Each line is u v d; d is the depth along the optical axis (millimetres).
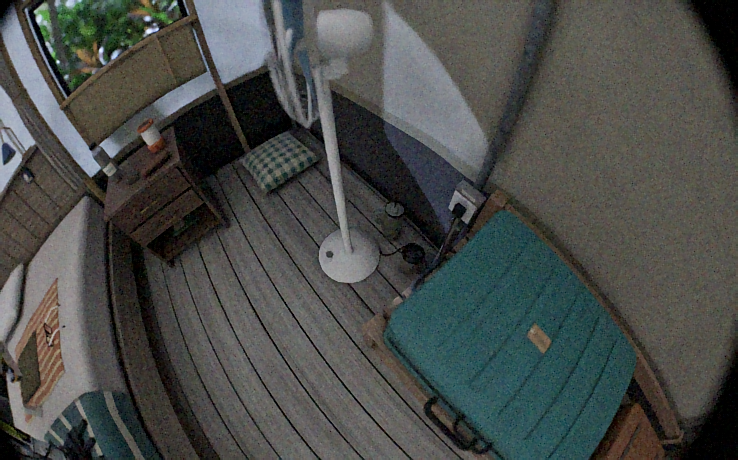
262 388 868
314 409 820
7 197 374
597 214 397
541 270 397
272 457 691
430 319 374
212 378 881
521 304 368
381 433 751
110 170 776
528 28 306
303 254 1212
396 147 960
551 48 295
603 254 409
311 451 714
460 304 383
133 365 612
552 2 211
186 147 1303
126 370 572
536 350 318
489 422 267
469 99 559
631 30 128
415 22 519
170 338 975
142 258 1243
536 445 222
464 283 402
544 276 389
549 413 248
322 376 898
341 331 1001
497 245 436
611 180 331
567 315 340
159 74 838
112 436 297
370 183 1407
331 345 970
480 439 329
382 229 1263
